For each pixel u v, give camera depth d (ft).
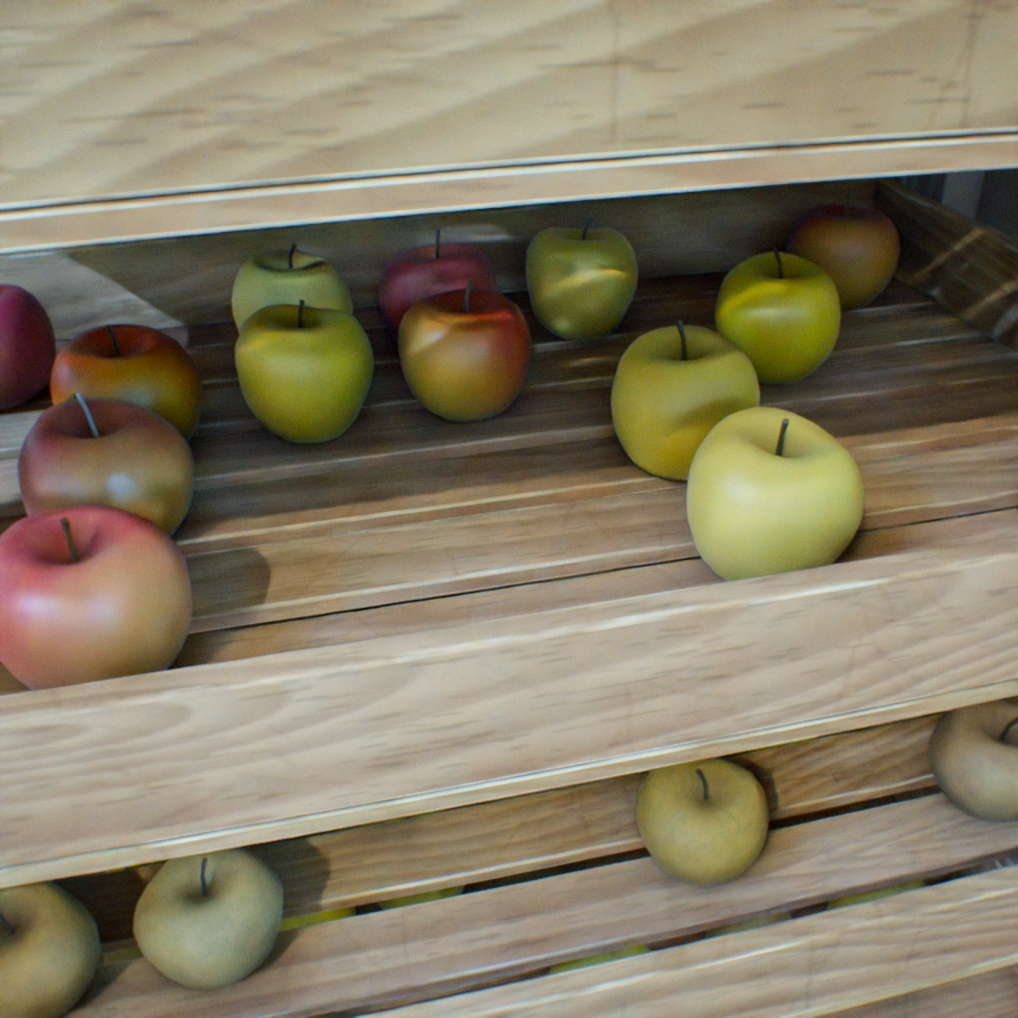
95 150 0.670
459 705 1.018
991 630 1.143
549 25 0.693
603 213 2.279
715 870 1.627
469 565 1.431
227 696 0.945
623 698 1.065
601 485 1.612
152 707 0.932
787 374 1.849
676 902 1.701
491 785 1.092
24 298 1.829
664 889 1.724
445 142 0.720
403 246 2.217
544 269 1.985
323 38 0.665
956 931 1.505
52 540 1.163
